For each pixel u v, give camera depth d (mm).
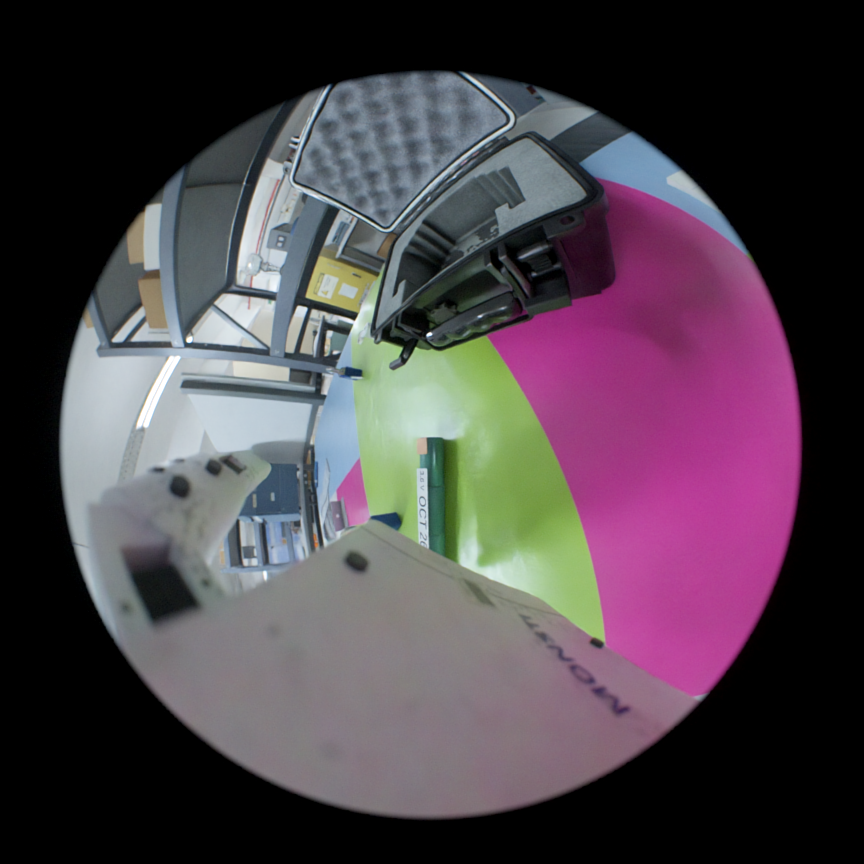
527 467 118
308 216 232
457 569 57
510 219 55
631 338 64
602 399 82
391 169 76
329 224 499
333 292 1856
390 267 163
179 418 1528
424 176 85
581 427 92
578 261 56
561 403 101
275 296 728
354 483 380
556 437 104
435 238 142
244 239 1534
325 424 699
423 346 191
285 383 657
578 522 89
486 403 145
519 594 56
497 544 130
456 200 97
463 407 164
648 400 61
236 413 655
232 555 1357
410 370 231
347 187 93
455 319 115
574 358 93
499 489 134
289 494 958
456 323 116
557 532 98
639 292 53
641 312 56
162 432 1136
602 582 70
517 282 74
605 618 61
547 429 108
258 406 688
